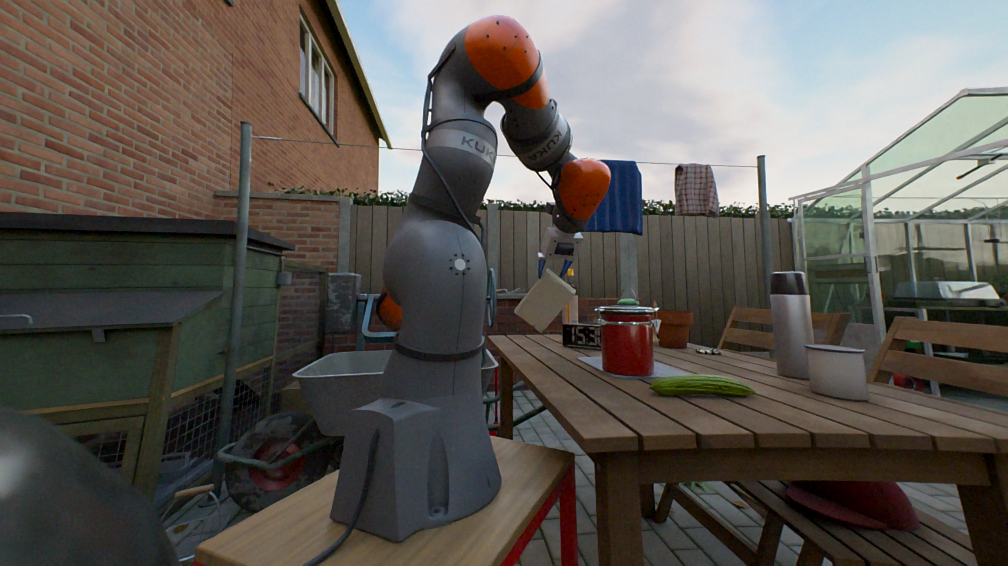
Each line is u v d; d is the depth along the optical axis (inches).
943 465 26.26
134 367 64.84
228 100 150.12
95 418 63.80
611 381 33.20
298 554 19.79
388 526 20.32
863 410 27.50
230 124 150.96
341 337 133.39
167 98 120.28
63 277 75.56
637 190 91.04
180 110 125.22
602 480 23.05
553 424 106.66
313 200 145.37
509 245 156.91
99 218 75.39
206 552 20.69
